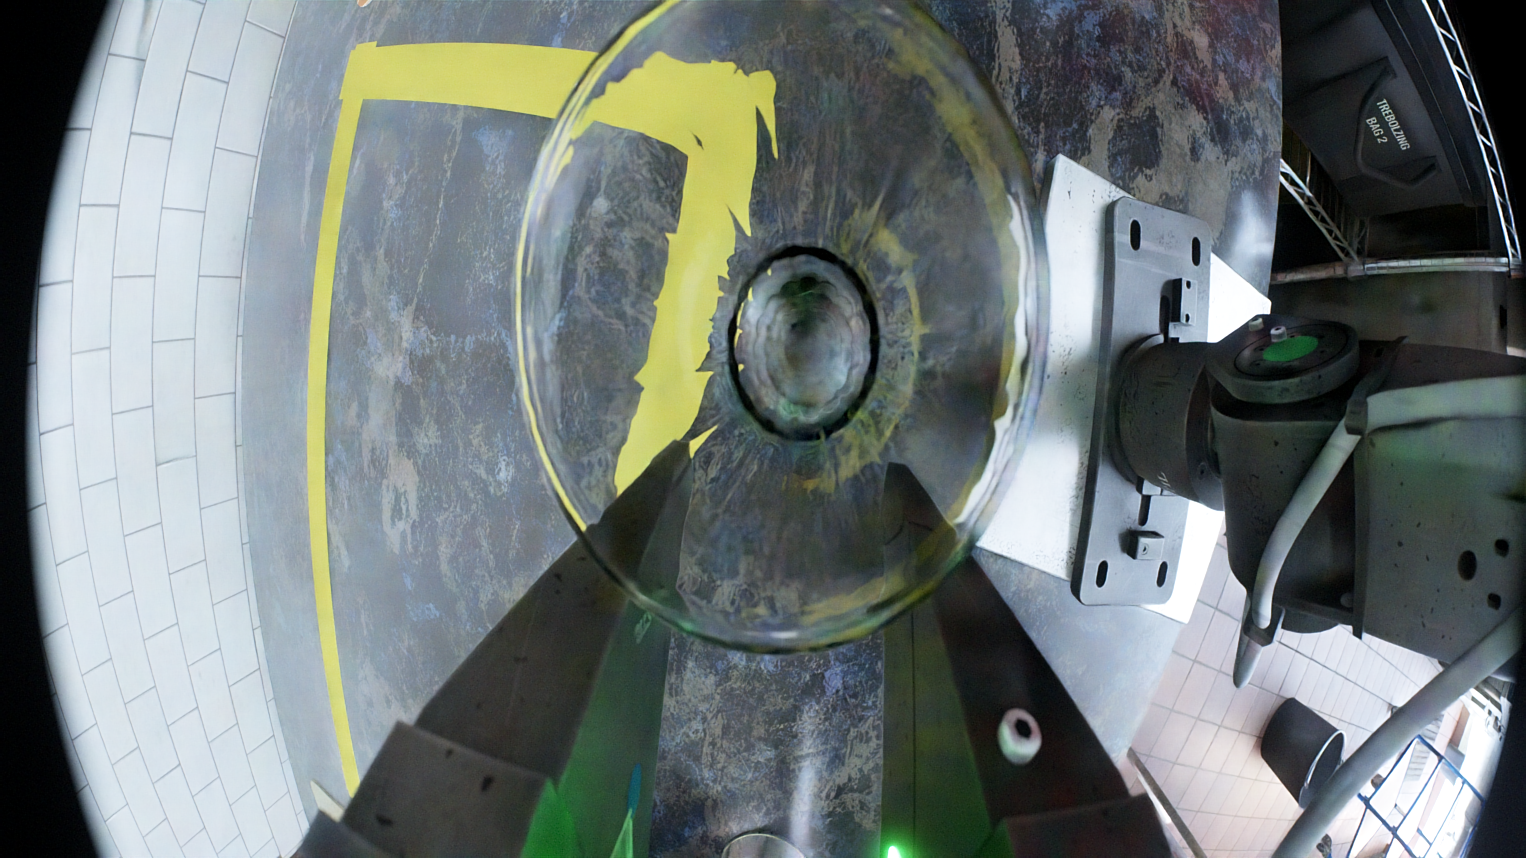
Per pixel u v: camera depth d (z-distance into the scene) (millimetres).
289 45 255
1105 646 240
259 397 309
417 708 319
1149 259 187
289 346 292
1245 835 1094
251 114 315
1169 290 187
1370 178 283
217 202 302
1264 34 168
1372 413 52
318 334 284
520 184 246
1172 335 190
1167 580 206
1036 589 241
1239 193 192
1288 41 278
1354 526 68
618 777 64
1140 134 199
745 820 286
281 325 292
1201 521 209
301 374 293
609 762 60
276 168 273
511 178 246
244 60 270
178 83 175
